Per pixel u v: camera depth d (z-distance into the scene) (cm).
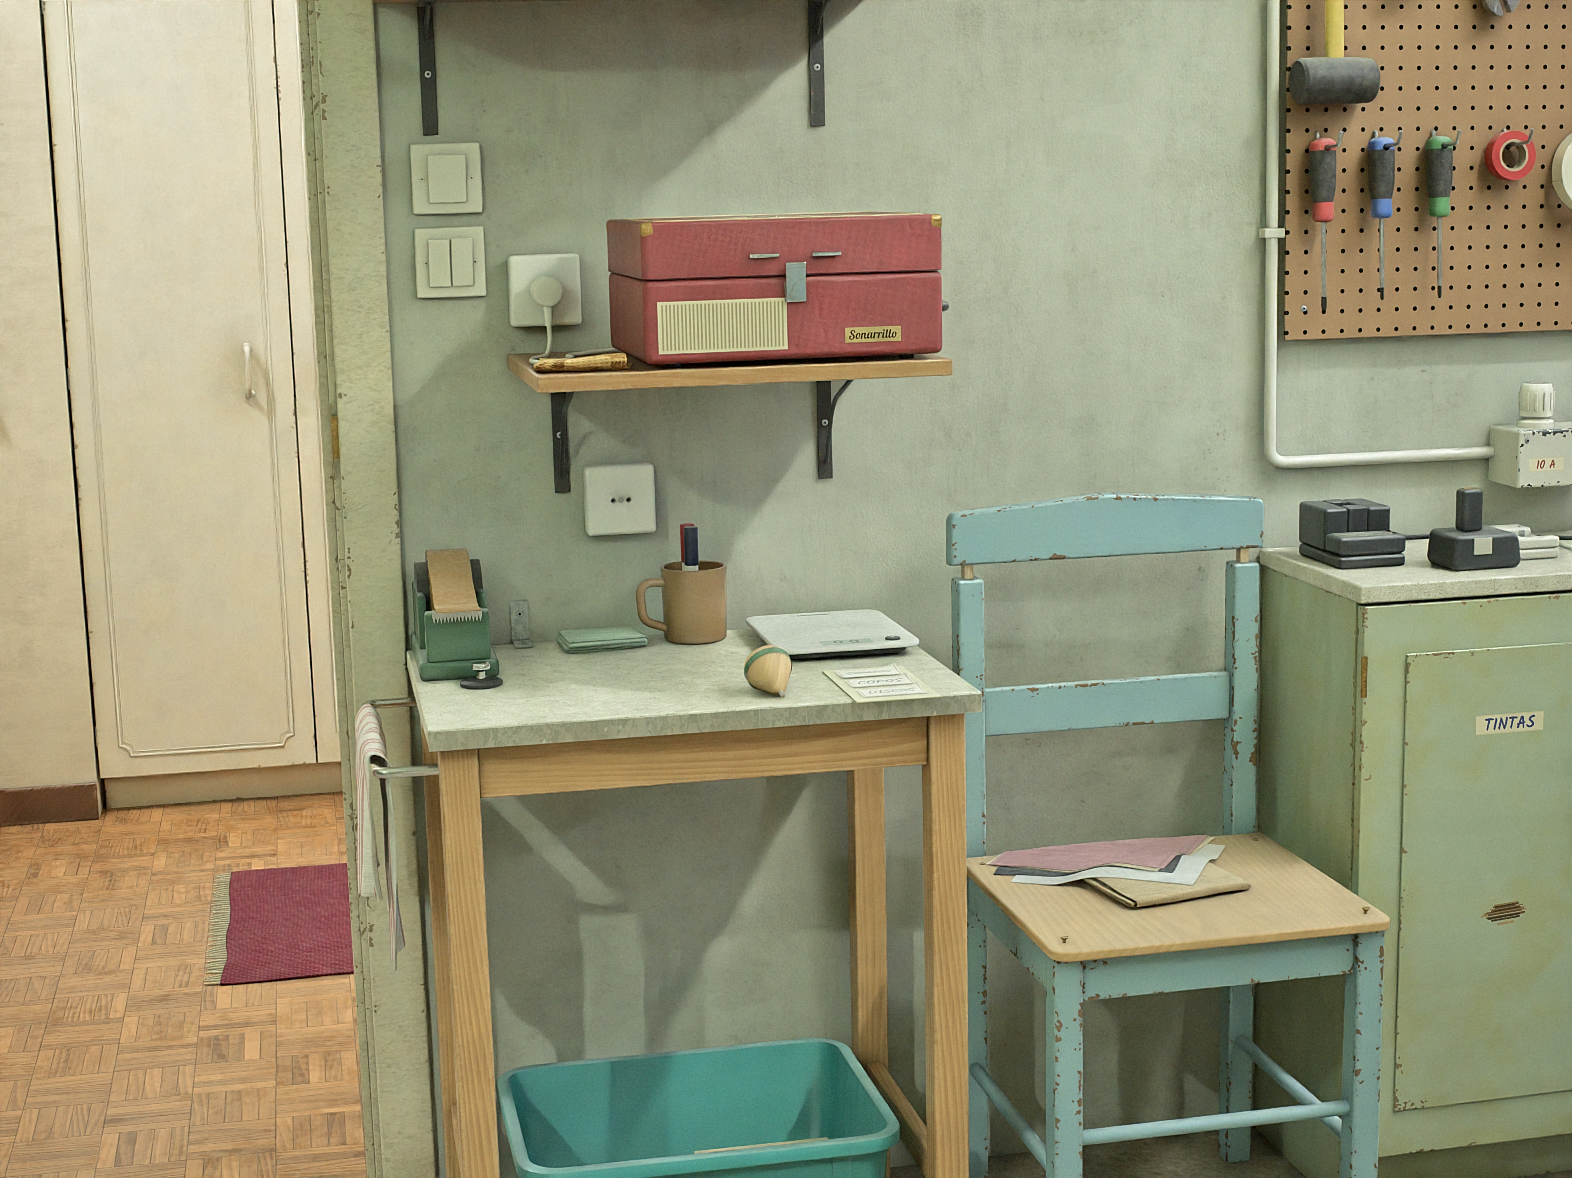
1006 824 302.4
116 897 433.6
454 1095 287.0
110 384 476.3
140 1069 347.8
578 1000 294.7
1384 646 276.1
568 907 292.3
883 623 280.7
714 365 253.5
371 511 277.8
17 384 471.0
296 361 483.2
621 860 292.7
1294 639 294.4
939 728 253.0
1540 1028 289.1
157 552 484.0
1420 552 296.4
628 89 276.7
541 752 245.5
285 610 491.1
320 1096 336.0
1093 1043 310.2
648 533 286.3
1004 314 290.8
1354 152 294.2
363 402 275.5
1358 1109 266.0
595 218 278.5
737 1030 299.7
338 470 277.3
